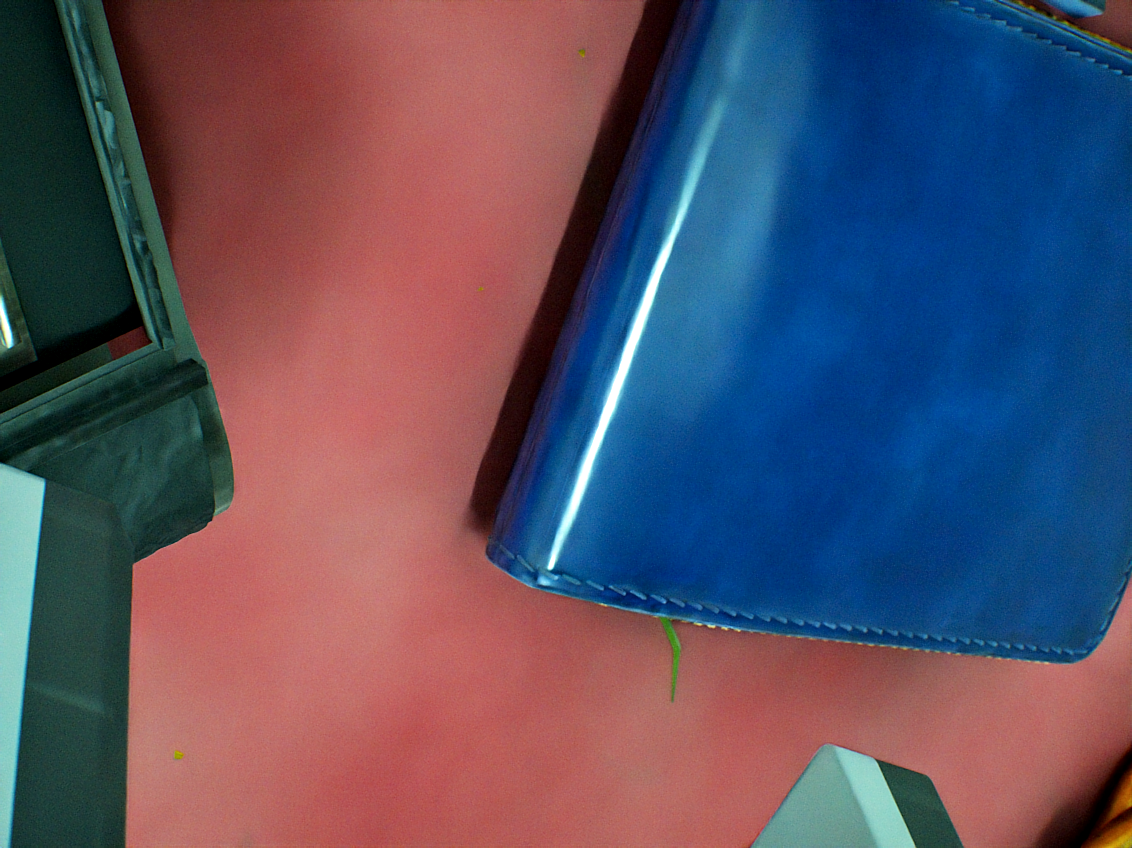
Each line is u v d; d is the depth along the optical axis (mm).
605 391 283
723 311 285
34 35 209
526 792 321
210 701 286
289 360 276
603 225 284
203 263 265
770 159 281
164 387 221
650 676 326
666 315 282
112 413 219
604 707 324
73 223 218
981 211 302
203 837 292
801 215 286
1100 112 310
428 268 282
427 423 290
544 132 285
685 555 295
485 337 290
